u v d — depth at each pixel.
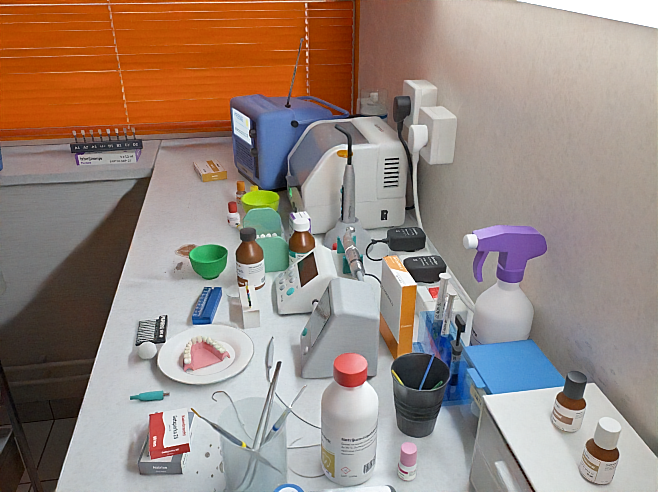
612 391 0.608
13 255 1.667
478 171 0.908
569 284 0.674
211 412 0.746
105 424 0.727
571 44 0.635
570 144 0.651
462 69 0.942
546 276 0.725
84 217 1.649
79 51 1.614
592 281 0.629
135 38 1.629
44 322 1.781
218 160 1.542
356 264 0.875
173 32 1.631
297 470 0.664
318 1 1.738
